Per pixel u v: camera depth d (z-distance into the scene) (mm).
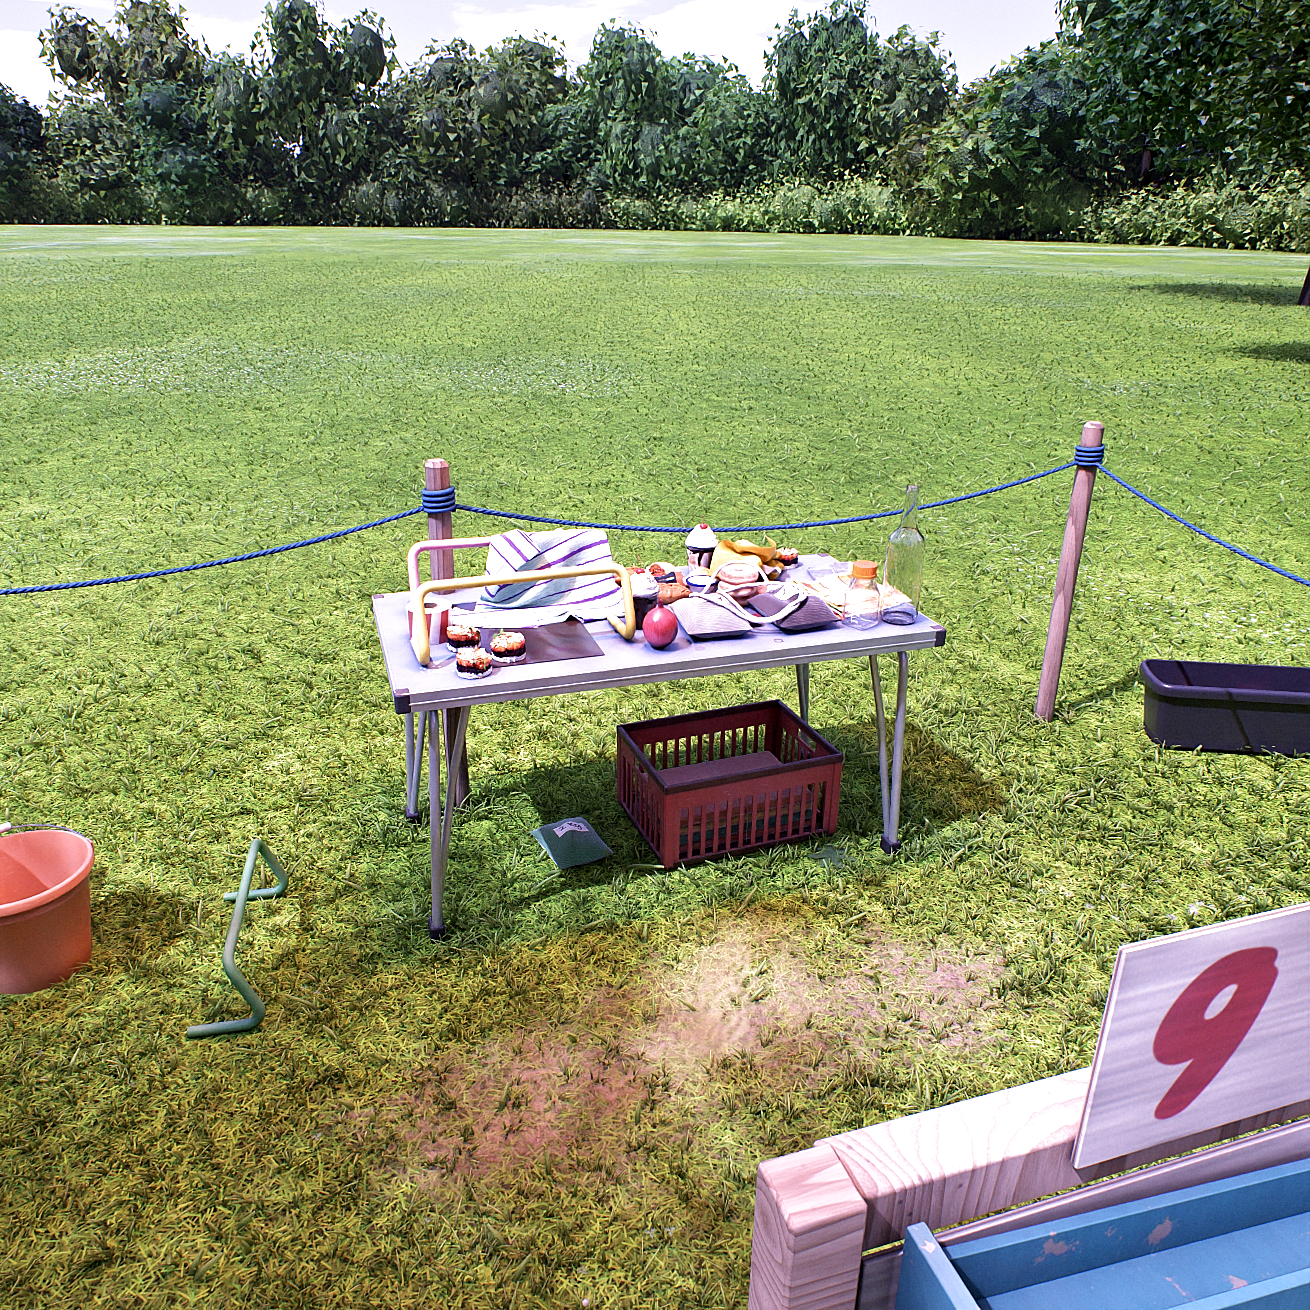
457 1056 1985
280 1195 1701
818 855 2614
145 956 2242
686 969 2220
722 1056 1992
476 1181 1730
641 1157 1777
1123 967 531
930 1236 541
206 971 2200
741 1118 1855
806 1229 514
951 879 2531
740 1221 1666
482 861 2582
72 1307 1525
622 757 2745
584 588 2472
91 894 2442
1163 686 3087
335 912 2389
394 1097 1892
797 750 2827
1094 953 2281
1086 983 2192
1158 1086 580
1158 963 539
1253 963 565
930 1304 530
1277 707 3073
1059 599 3165
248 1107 1867
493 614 2404
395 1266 1589
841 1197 528
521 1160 1769
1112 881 2530
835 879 2526
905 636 2333
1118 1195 610
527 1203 1692
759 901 2443
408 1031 2044
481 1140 1806
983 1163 571
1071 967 2238
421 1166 1756
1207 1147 1807
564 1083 1926
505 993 2146
